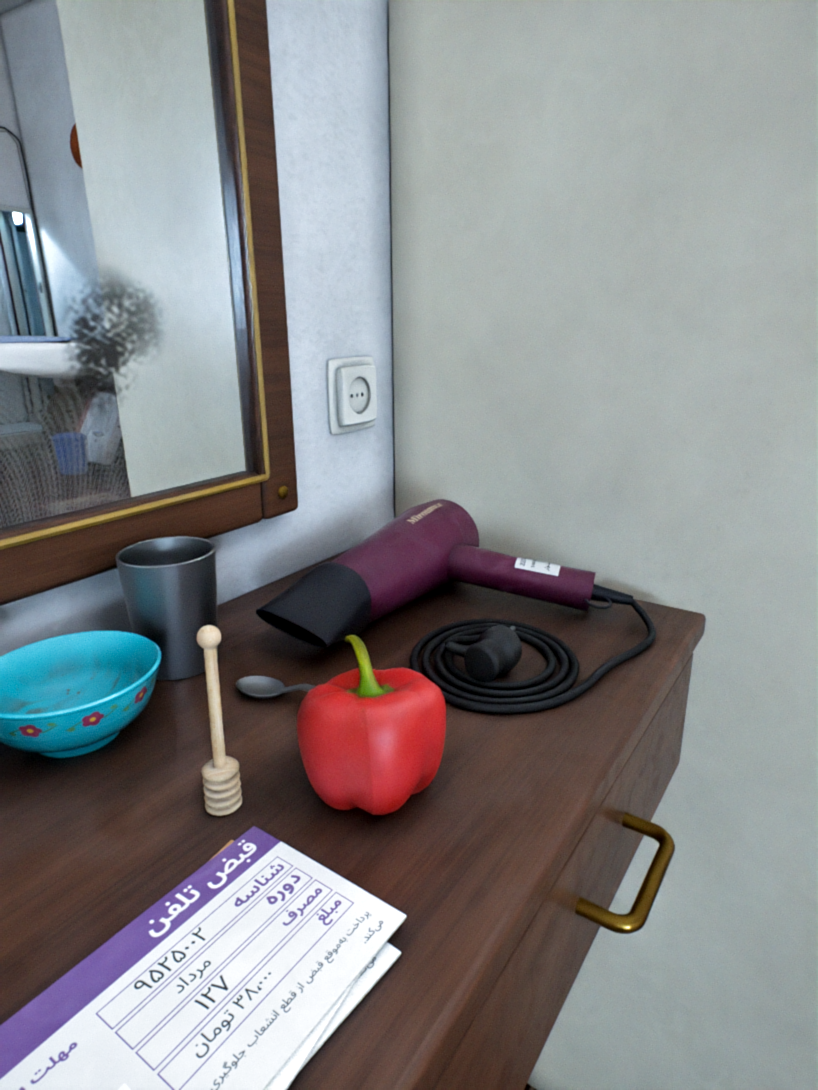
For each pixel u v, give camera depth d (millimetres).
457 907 322
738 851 746
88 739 416
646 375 670
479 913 319
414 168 751
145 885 337
